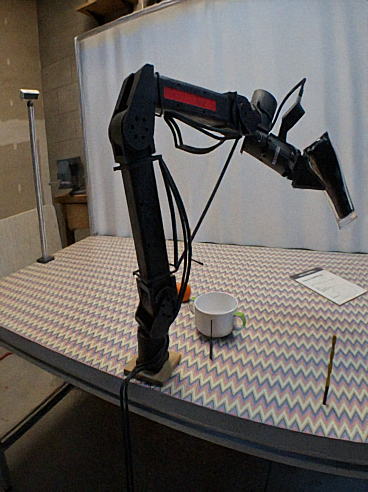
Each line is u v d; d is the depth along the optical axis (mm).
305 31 922
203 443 1324
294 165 538
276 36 993
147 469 1251
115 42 1429
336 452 354
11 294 1065
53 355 725
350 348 518
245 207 1189
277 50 1002
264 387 499
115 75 1467
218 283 934
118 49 1422
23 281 1173
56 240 3045
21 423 1271
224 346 638
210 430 512
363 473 333
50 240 2981
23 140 2773
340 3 814
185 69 1243
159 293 567
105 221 1666
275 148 597
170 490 1134
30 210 2817
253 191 1164
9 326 849
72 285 1082
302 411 424
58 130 2894
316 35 899
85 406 1682
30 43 2771
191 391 533
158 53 1305
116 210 1588
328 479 950
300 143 1023
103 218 1667
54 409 1680
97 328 793
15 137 2695
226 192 1235
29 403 1739
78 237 2973
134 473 1241
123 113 511
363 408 379
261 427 431
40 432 1522
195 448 1308
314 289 768
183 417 535
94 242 1566
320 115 948
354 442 335
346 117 893
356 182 908
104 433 1483
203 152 622
